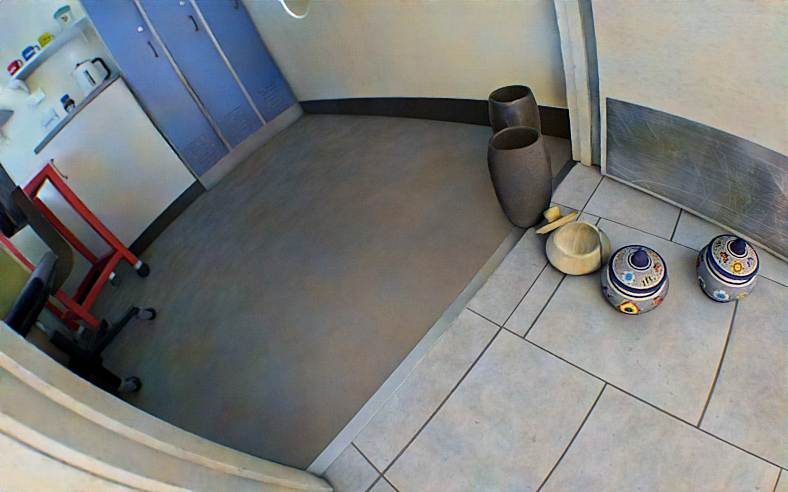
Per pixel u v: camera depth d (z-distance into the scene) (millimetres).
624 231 632
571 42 579
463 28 834
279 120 1858
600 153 755
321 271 834
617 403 430
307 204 1101
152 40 1105
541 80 816
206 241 1220
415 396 540
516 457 427
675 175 572
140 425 213
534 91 859
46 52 784
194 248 1225
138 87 1154
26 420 97
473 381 529
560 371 494
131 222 1369
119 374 834
